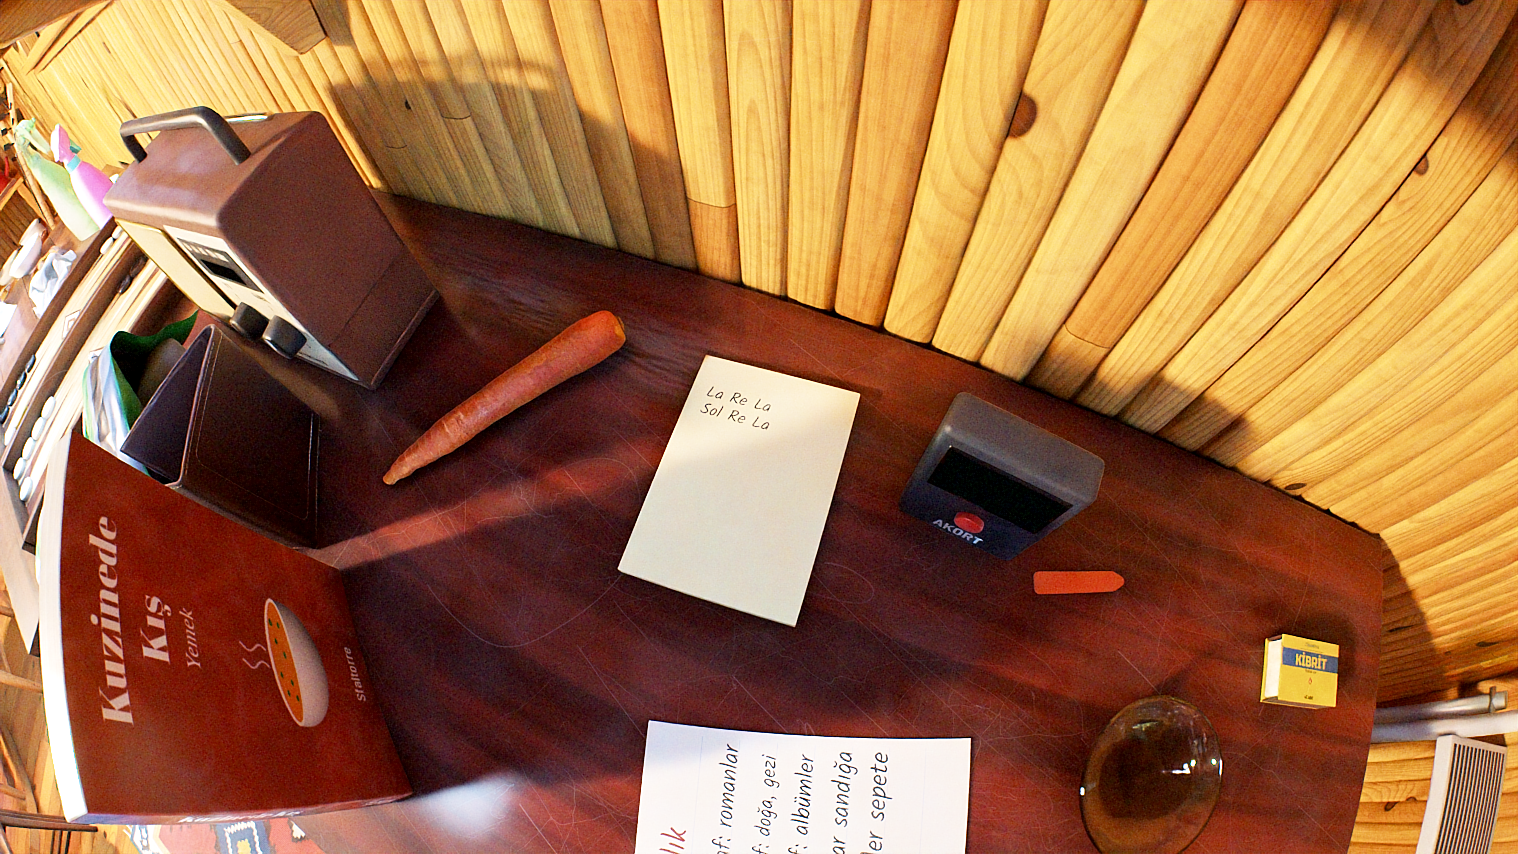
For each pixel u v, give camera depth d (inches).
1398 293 6.07
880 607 10.54
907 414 12.43
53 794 23.75
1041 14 6.26
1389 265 5.84
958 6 6.74
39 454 14.18
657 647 10.22
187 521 6.36
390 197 16.48
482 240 15.17
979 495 9.08
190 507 6.57
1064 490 7.74
